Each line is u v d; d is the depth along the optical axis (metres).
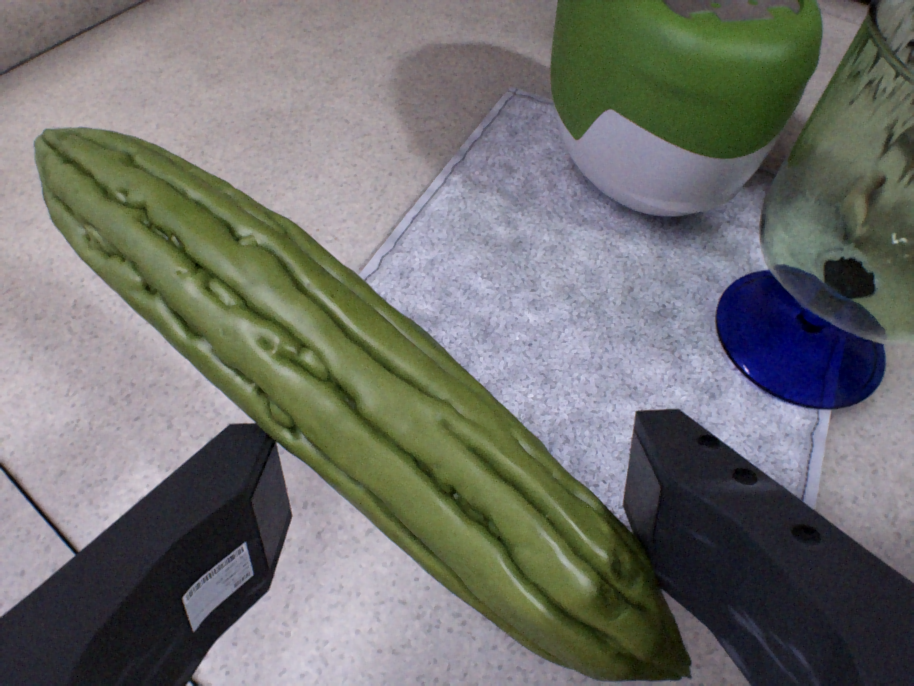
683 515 0.098
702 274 0.296
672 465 0.101
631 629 0.098
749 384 0.260
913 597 0.074
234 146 0.361
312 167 0.349
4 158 0.358
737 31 0.212
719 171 0.249
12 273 0.305
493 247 0.307
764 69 0.215
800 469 0.238
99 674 0.075
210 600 0.098
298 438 0.108
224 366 0.110
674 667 0.106
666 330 0.277
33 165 0.354
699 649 0.205
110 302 0.294
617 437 0.246
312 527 0.231
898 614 0.072
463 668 0.203
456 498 0.104
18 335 0.283
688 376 0.263
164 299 0.114
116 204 0.117
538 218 0.319
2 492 0.238
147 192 0.116
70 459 0.246
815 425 0.249
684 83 0.222
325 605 0.215
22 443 0.251
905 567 0.220
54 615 0.077
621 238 0.310
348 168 0.349
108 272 0.118
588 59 0.253
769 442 0.245
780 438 0.246
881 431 0.252
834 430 0.252
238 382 0.109
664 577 0.106
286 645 0.207
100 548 0.088
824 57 0.417
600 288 0.291
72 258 0.310
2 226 0.325
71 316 0.289
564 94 0.282
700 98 0.223
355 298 0.111
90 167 0.123
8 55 0.407
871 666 0.067
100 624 0.076
